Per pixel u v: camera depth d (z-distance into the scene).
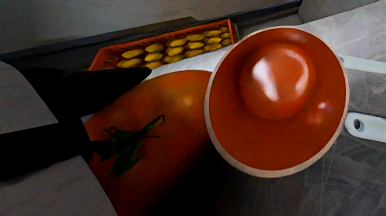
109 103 0.073
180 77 0.084
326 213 0.079
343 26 0.188
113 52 0.637
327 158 0.095
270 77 0.128
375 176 0.091
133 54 0.618
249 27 1.056
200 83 0.084
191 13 0.657
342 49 0.161
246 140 0.062
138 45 0.689
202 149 0.064
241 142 0.059
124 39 0.616
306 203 0.080
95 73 0.066
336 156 0.096
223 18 0.781
